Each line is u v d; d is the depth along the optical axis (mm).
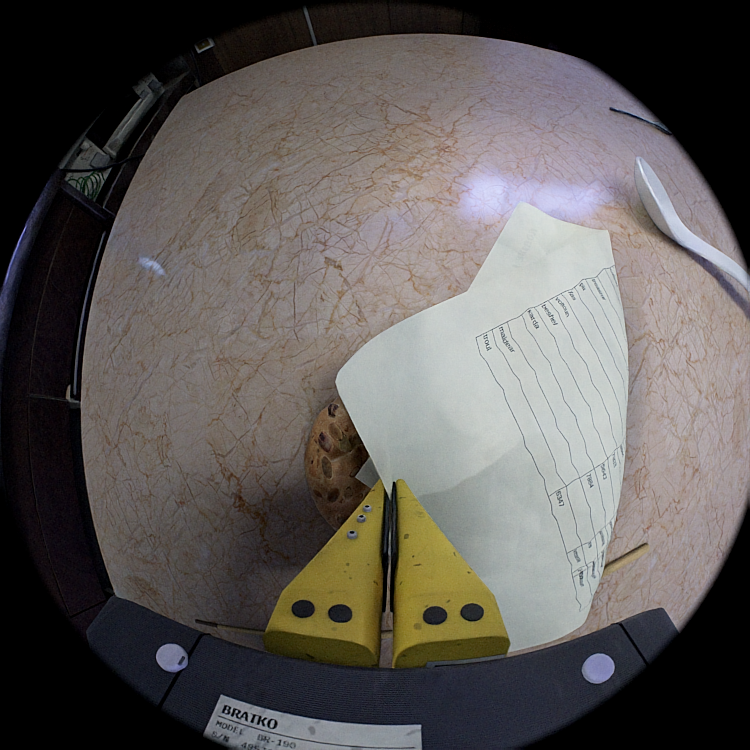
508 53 201
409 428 120
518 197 169
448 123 184
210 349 178
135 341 188
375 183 180
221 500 165
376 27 439
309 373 168
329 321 171
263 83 225
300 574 55
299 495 161
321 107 201
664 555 126
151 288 192
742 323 132
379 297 169
